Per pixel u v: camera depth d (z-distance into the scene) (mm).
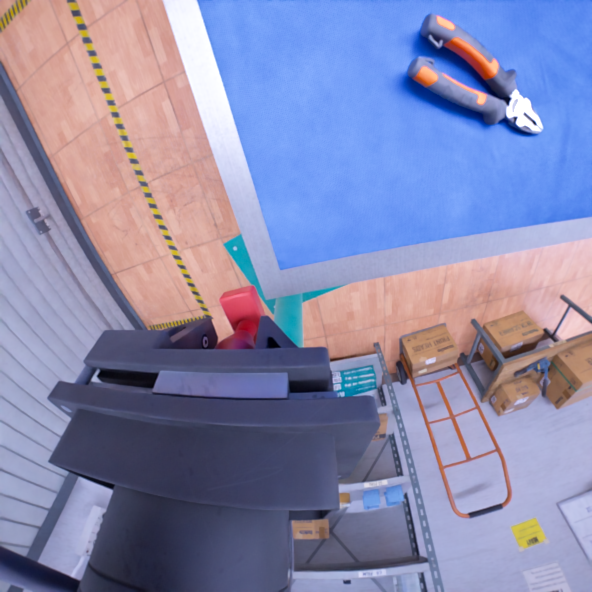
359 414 51
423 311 1427
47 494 611
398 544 869
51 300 888
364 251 291
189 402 55
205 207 1081
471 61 142
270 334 110
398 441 1363
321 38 155
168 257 1241
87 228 1118
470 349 1657
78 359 990
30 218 783
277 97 192
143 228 1136
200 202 1065
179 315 1490
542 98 156
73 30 540
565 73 135
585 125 160
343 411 52
